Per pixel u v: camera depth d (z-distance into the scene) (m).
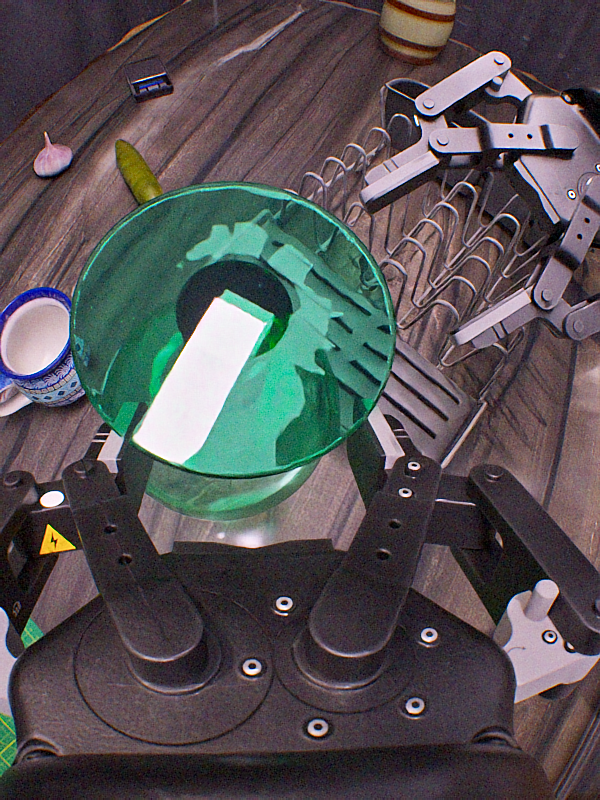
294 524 0.429
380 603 0.063
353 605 0.062
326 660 0.056
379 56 0.684
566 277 0.163
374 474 0.123
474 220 0.562
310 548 0.087
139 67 0.601
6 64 0.461
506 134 0.153
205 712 0.053
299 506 0.434
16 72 0.494
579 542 0.442
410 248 0.534
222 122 0.582
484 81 0.154
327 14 0.738
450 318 0.509
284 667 0.061
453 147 0.164
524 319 0.175
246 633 0.067
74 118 0.576
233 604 0.072
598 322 0.163
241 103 0.600
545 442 0.475
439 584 0.420
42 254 0.494
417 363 0.456
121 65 0.630
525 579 0.082
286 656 0.063
